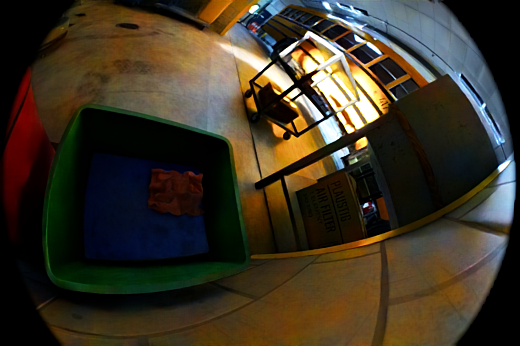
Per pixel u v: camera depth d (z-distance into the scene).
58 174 0.086
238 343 0.088
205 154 0.450
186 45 0.992
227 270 0.264
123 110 0.207
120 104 0.449
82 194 0.197
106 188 0.232
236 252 0.335
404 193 0.369
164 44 0.771
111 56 0.384
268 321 0.129
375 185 2.185
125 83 0.477
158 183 0.325
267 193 1.003
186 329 0.109
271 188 1.057
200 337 0.095
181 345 0.073
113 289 0.103
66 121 0.207
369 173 1.920
